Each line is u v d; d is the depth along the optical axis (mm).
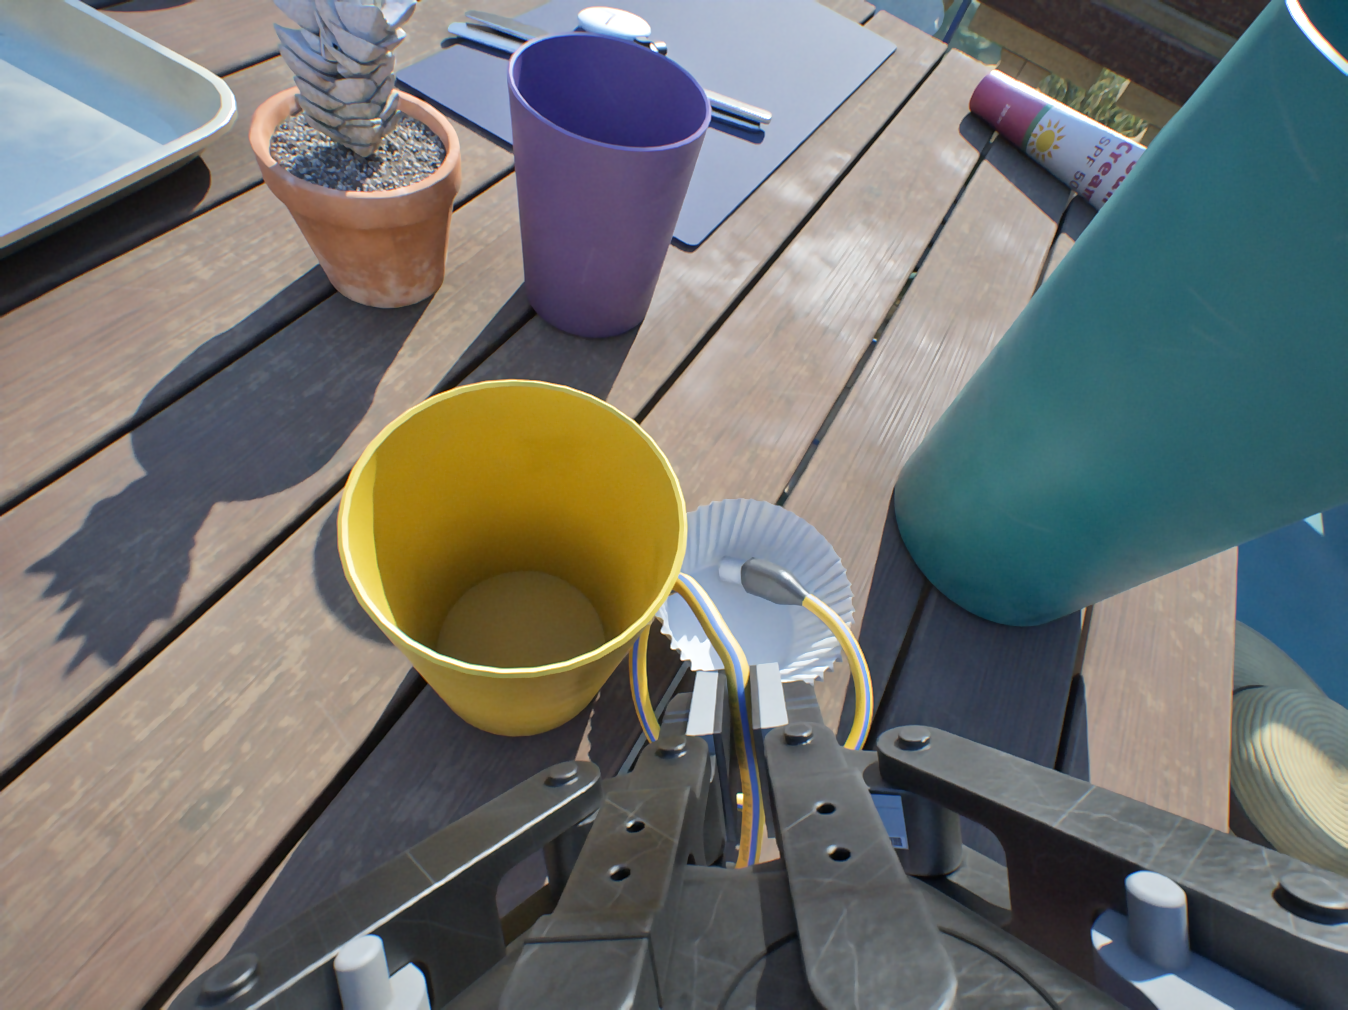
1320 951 58
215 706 199
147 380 247
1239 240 144
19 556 208
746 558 262
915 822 99
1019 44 1003
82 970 165
